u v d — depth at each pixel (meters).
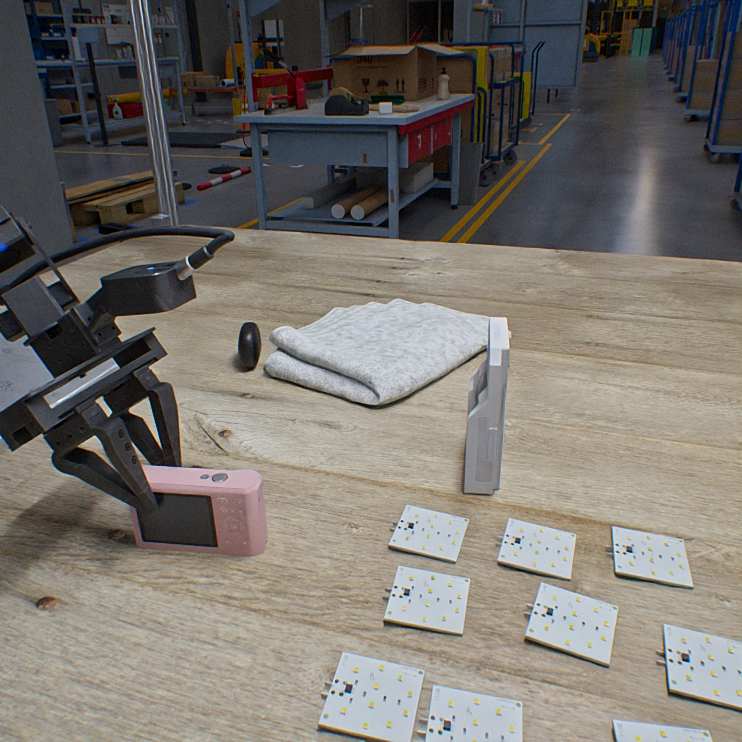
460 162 4.687
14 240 0.468
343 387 0.726
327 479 0.598
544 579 0.482
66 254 0.501
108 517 0.557
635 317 0.923
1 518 0.560
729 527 0.528
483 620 0.449
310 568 0.498
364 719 0.381
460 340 0.806
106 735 0.381
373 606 0.463
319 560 0.505
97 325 0.468
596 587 0.474
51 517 0.559
